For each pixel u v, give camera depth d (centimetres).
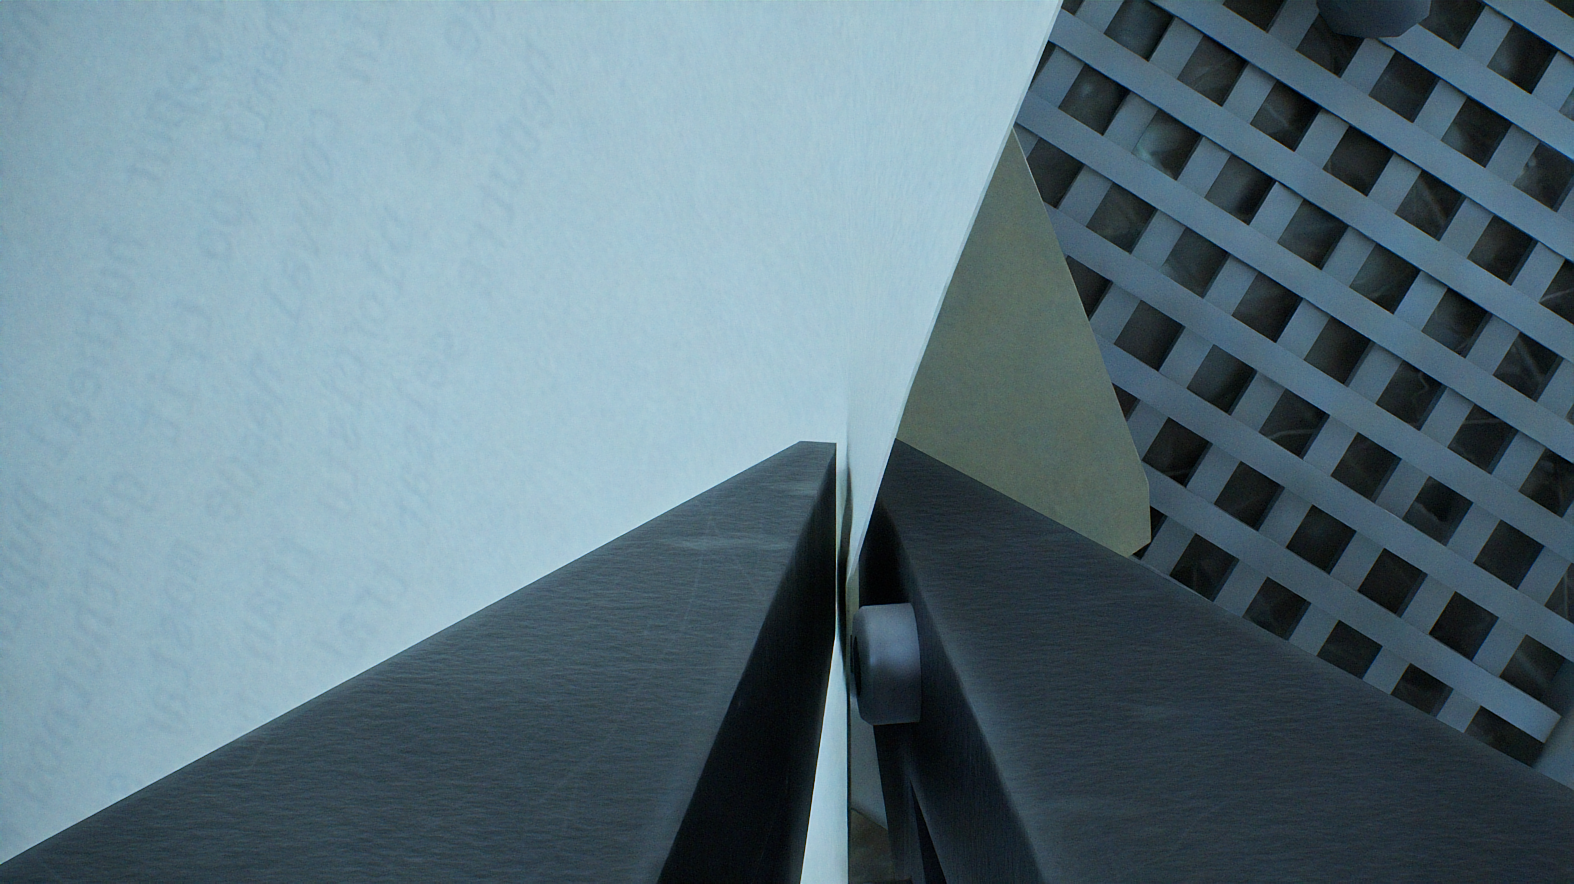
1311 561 24.2
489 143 16.4
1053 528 12.9
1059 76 23.1
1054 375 21.1
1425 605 23.6
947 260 11.9
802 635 13.3
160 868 9.3
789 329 15.0
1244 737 10.5
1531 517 23.5
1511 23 23.2
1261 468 23.3
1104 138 23.1
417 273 16.9
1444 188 24.0
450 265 16.8
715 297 15.4
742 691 11.3
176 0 17.2
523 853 9.6
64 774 19.2
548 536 17.0
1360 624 23.5
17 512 18.7
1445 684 24.4
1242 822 9.8
